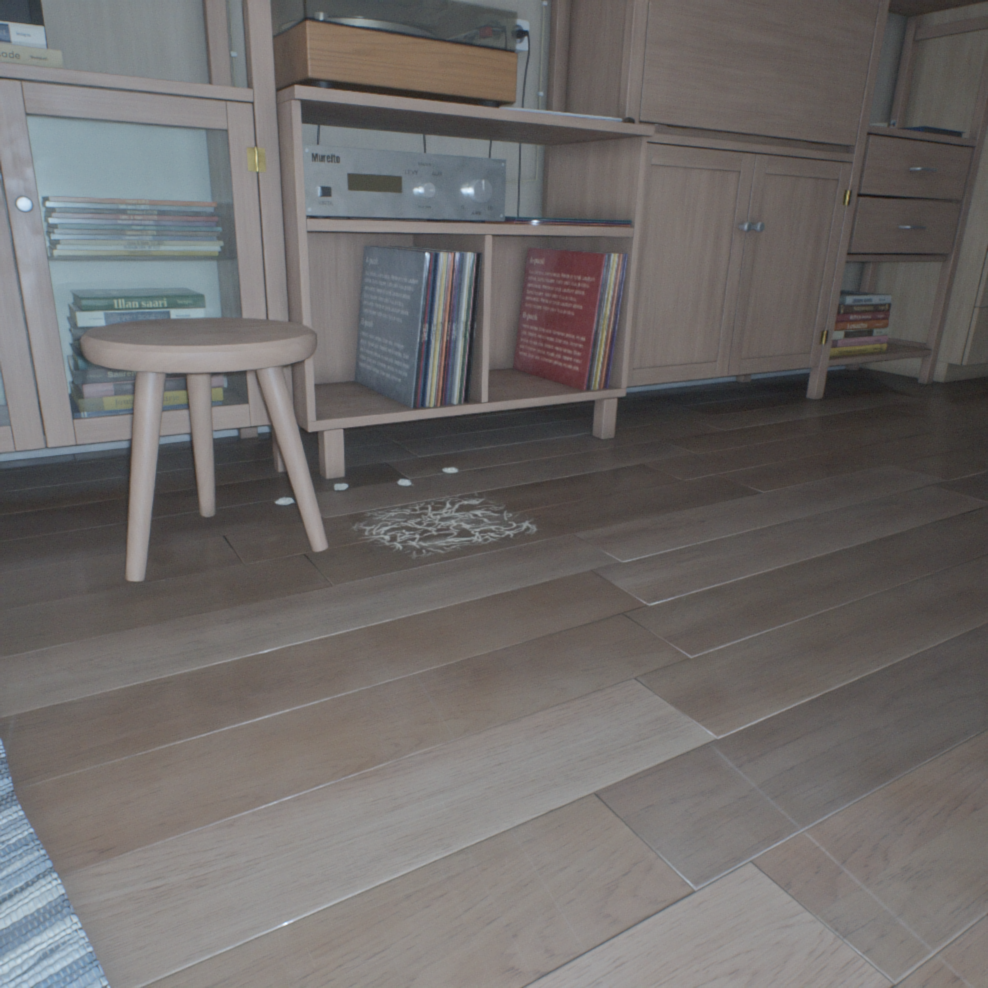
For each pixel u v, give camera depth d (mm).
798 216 2172
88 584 1102
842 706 872
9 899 584
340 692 870
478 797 718
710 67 1862
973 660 974
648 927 591
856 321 2509
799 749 798
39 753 758
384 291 1733
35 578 1114
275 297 1491
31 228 1259
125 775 732
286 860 642
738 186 2022
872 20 2092
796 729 829
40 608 1032
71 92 1234
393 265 1689
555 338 1955
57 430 1365
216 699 850
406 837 669
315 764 755
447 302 1611
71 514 1350
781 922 598
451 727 816
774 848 669
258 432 1880
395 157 1471
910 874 647
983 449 1933
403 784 731
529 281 2037
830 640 1011
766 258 2155
